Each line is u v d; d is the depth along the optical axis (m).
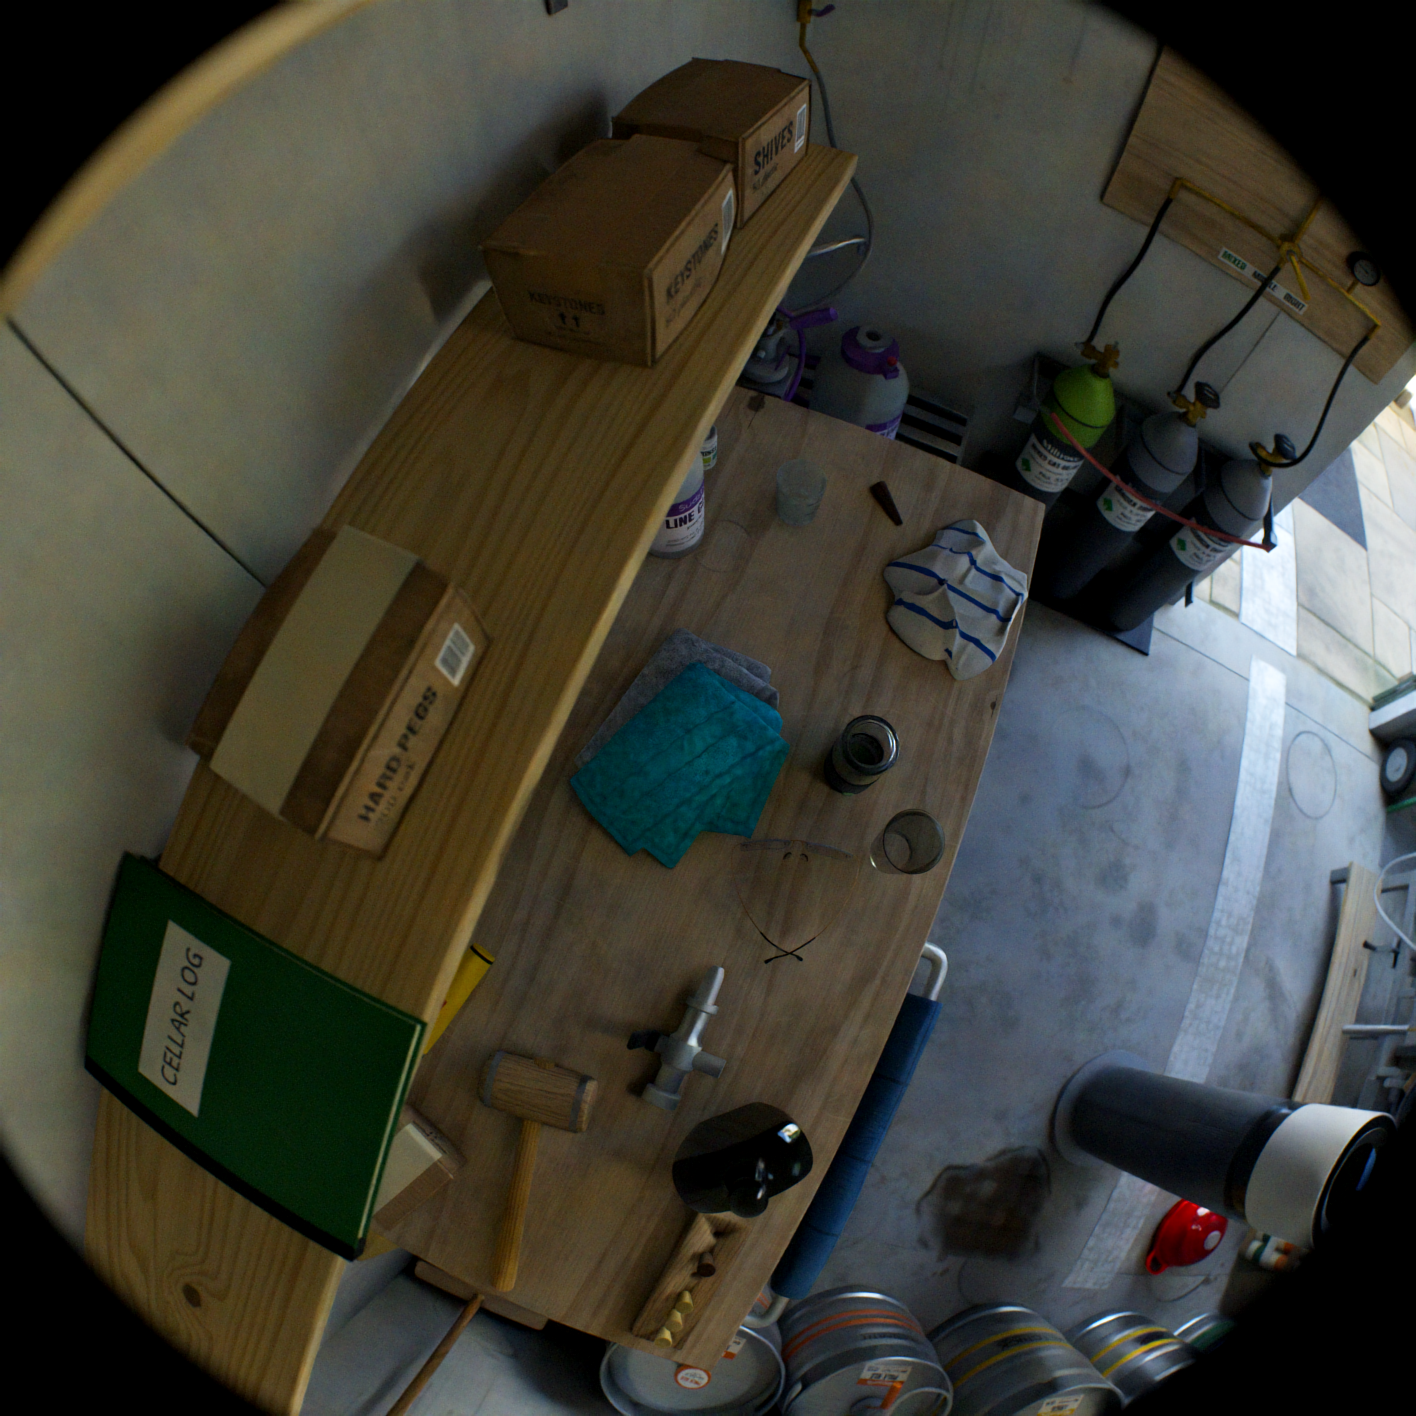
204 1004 0.307
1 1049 0.231
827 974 0.761
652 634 0.872
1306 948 1.528
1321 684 1.756
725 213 0.399
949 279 1.241
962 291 1.255
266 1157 0.284
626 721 0.815
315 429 0.389
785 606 0.879
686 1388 0.977
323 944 0.334
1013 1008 1.548
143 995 0.307
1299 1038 1.449
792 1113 0.718
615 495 0.400
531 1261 0.664
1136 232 0.907
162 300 0.230
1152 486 1.271
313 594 0.310
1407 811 1.618
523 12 0.316
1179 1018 1.509
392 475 0.409
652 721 0.781
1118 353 1.089
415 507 0.402
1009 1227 1.376
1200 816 1.659
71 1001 0.297
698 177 0.368
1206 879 1.610
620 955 0.771
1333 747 1.696
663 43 0.490
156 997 0.306
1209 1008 1.505
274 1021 0.306
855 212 1.179
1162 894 1.606
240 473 0.343
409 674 0.302
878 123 0.953
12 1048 0.240
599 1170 0.701
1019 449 1.459
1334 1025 1.341
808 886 0.789
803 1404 0.982
